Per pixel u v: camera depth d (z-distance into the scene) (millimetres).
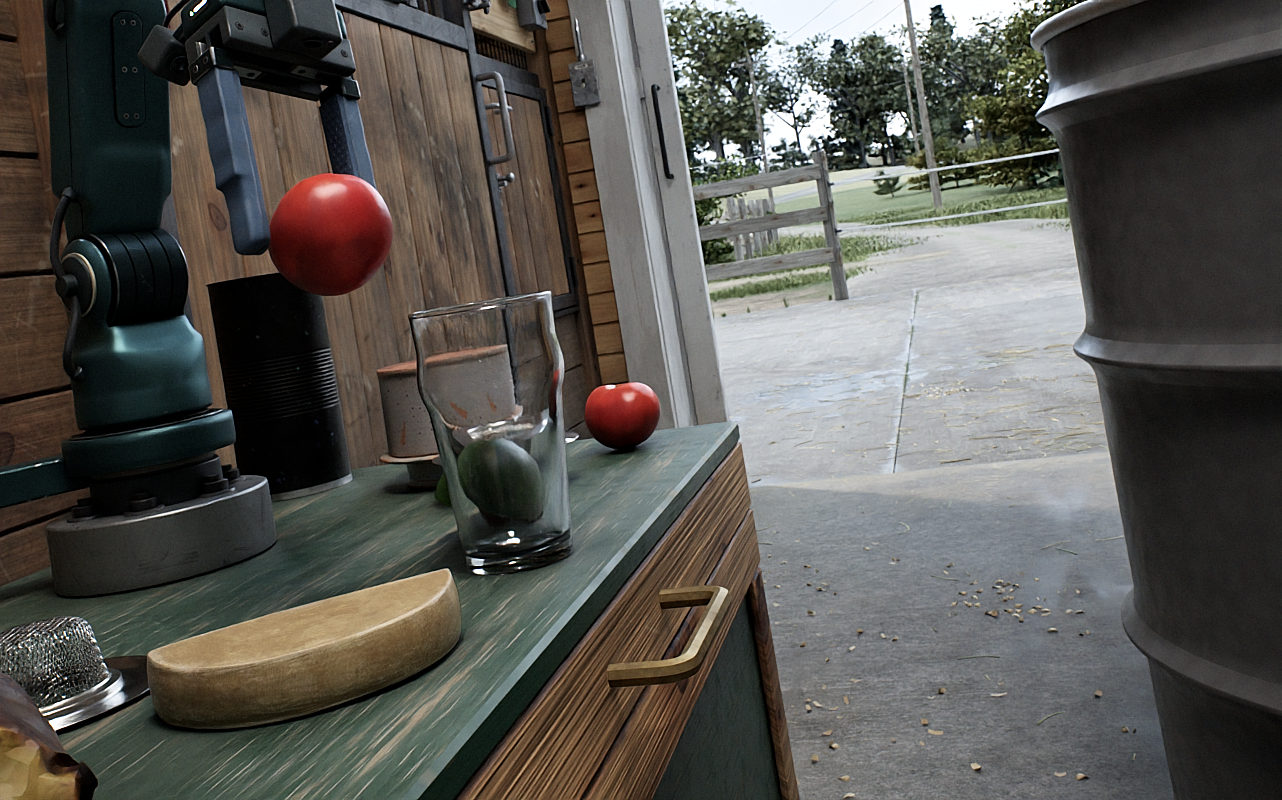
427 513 936
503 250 2687
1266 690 1040
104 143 870
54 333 1444
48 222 1465
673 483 894
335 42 673
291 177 1851
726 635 990
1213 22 998
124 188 884
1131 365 1106
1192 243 1040
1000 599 2290
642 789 680
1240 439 1030
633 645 706
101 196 873
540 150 3326
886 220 43035
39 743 405
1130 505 1196
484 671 541
